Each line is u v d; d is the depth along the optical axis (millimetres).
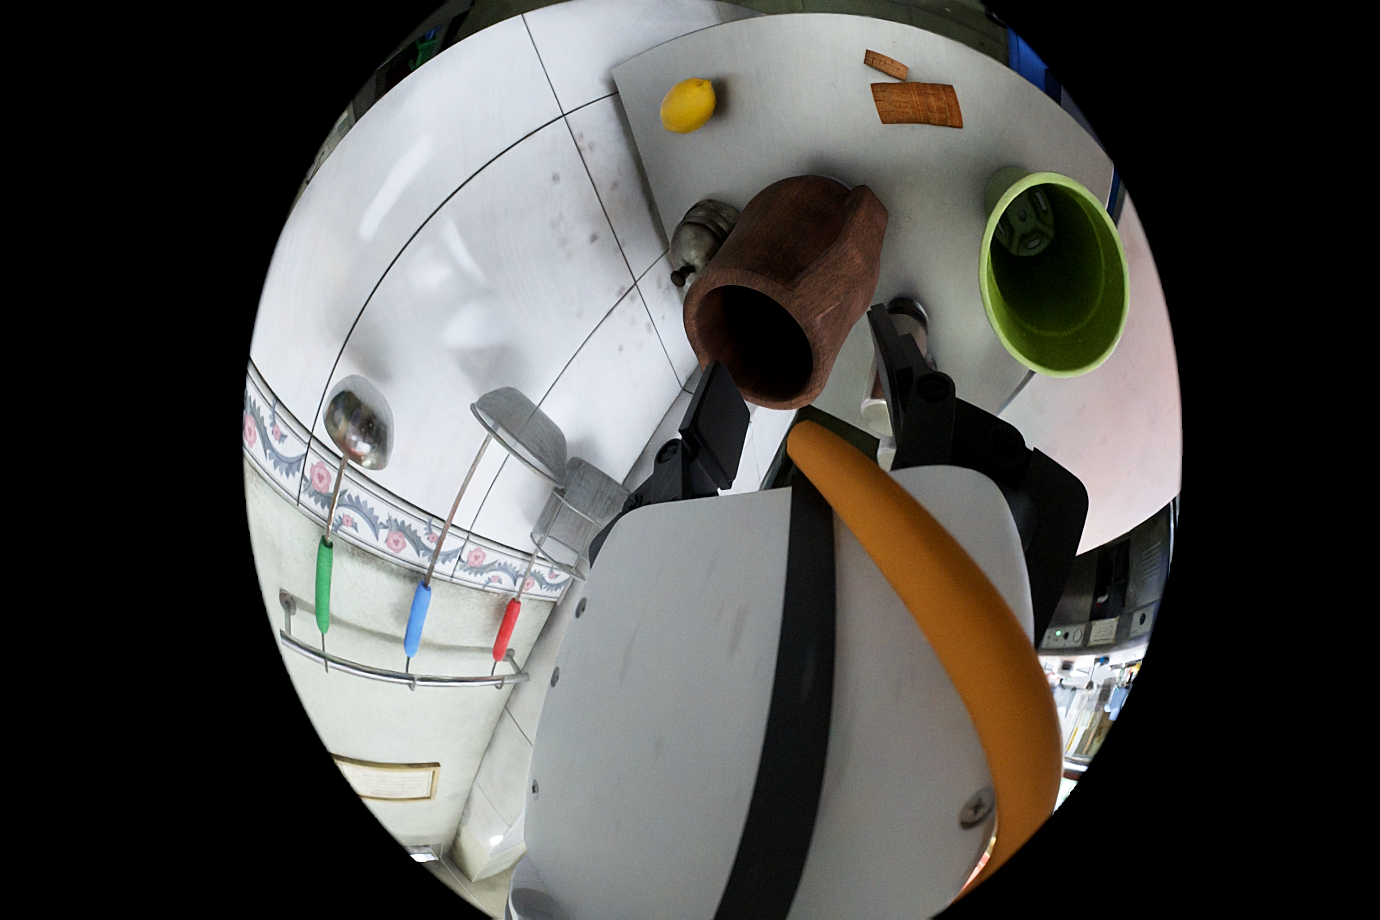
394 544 166
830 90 115
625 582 57
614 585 58
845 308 155
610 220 301
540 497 373
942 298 200
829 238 147
